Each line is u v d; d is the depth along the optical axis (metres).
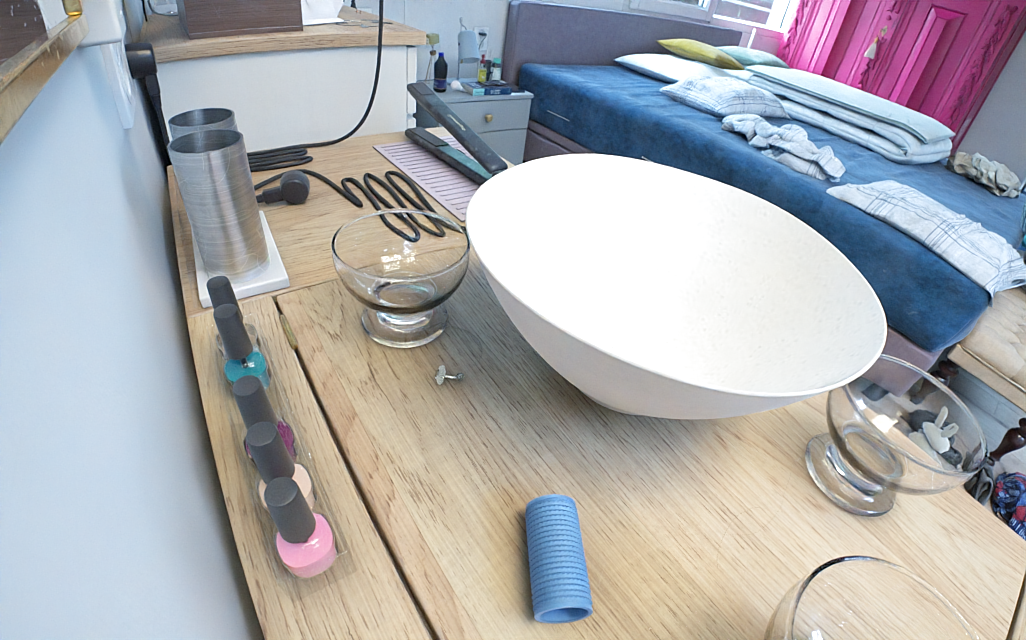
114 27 0.235
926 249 1.146
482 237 0.315
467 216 0.291
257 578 0.230
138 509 0.150
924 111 2.898
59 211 0.157
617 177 0.419
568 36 2.348
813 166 1.463
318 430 0.308
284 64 0.632
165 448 0.218
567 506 0.258
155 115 0.747
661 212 0.425
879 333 0.254
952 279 1.088
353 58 0.685
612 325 0.418
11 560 0.070
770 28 3.465
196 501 0.241
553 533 0.243
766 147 1.590
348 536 0.256
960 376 1.707
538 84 2.200
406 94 0.776
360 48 0.681
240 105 0.630
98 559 0.105
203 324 0.369
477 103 1.985
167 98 0.565
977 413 1.541
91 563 0.101
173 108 0.577
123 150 0.340
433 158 0.692
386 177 0.620
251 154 0.638
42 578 0.077
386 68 0.725
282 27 0.615
